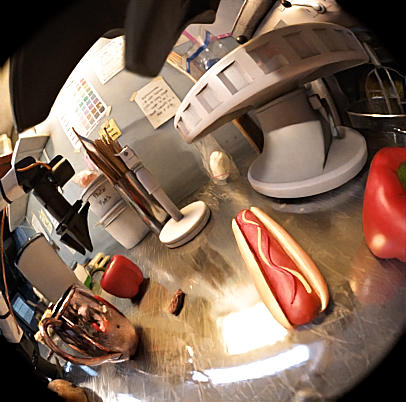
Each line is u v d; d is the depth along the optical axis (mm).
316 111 137
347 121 301
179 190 617
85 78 353
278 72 53
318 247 96
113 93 425
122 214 397
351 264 61
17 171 110
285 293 65
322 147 135
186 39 342
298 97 132
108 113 459
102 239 696
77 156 512
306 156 150
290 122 155
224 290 126
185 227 252
